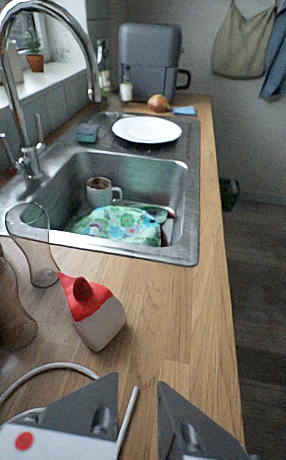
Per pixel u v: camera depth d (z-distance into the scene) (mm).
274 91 1666
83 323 316
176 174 800
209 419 126
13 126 686
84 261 458
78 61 1138
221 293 422
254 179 2156
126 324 371
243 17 1486
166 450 115
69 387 306
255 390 1123
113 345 347
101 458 87
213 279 443
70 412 107
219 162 2111
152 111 1147
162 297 409
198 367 332
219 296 417
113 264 456
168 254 479
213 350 349
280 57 1492
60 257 462
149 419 287
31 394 298
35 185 633
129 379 316
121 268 450
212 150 861
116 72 1566
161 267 457
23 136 590
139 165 808
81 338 352
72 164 779
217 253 492
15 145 706
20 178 654
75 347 342
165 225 809
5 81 513
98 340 329
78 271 440
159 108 1120
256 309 1434
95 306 323
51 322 367
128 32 1056
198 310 395
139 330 365
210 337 363
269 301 1480
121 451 265
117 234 665
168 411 125
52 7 422
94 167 839
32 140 782
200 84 1764
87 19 1039
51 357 331
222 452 103
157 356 339
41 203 629
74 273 436
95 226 644
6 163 680
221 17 1517
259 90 1727
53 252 470
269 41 1505
